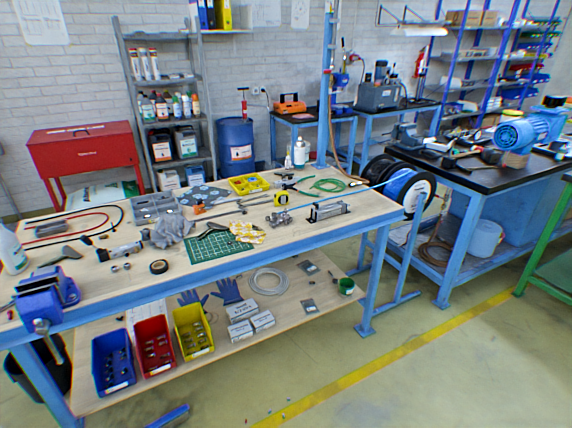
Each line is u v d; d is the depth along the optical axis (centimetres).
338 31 364.7
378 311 204.1
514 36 502.8
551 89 596.7
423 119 494.0
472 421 149.6
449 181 183.7
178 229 127.8
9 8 237.9
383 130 466.2
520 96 539.9
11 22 241.7
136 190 305.8
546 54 539.0
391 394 160.9
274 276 202.2
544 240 196.1
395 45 408.8
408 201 173.2
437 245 237.2
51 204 310.6
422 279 234.0
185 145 307.4
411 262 226.0
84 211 147.5
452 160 181.3
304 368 173.5
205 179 363.2
